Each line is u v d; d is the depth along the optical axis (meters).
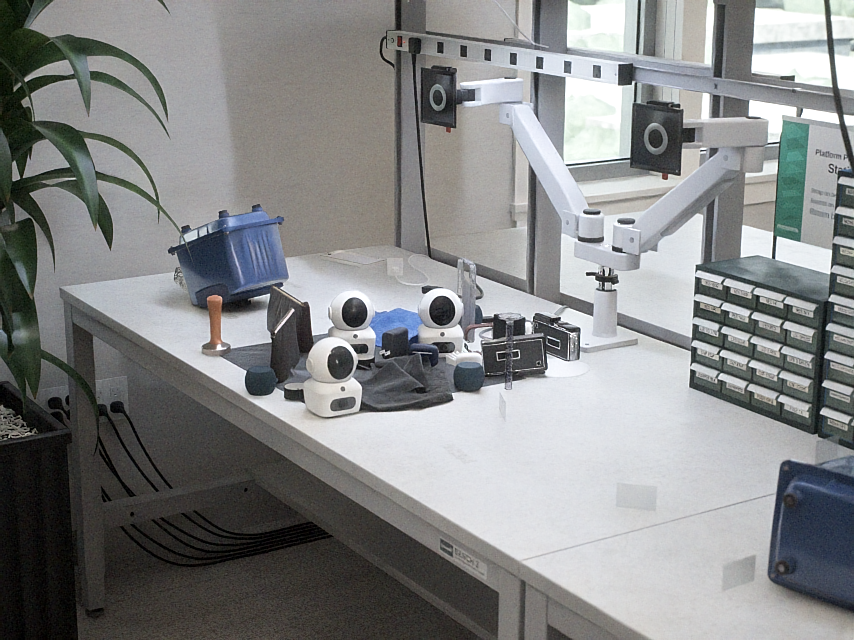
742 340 2.806
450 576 3.408
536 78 3.514
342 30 4.209
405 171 4.030
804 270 2.838
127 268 4.033
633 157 2.802
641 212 4.551
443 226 4.530
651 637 1.955
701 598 2.064
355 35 4.234
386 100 4.332
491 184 4.587
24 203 3.305
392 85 4.331
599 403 2.849
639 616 2.011
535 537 2.256
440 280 3.744
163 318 3.399
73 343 3.656
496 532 2.273
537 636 2.175
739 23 2.974
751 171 2.839
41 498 3.319
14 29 3.172
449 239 4.185
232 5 4.023
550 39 3.463
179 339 3.241
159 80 3.963
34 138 3.313
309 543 4.296
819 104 2.787
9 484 3.262
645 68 3.158
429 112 3.320
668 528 2.290
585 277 3.780
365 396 2.859
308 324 3.109
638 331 3.431
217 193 4.121
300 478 3.972
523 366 2.989
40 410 3.435
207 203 4.112
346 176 4.319
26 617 3.355
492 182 4.587
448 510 2.353
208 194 4.108
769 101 2.885
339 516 3.732
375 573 4.109
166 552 4.233
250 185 4.167
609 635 2.034
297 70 4.165
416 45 3.771
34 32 3.089
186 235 3.468
